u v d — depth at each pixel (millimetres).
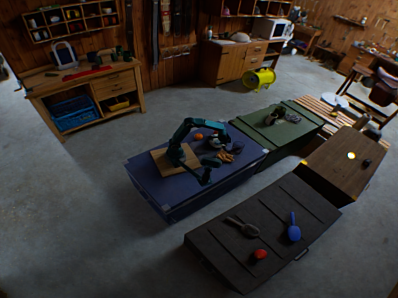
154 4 1930
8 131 2376
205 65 3085
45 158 2118
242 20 2859
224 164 1484
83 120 2351
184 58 2944
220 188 1592
